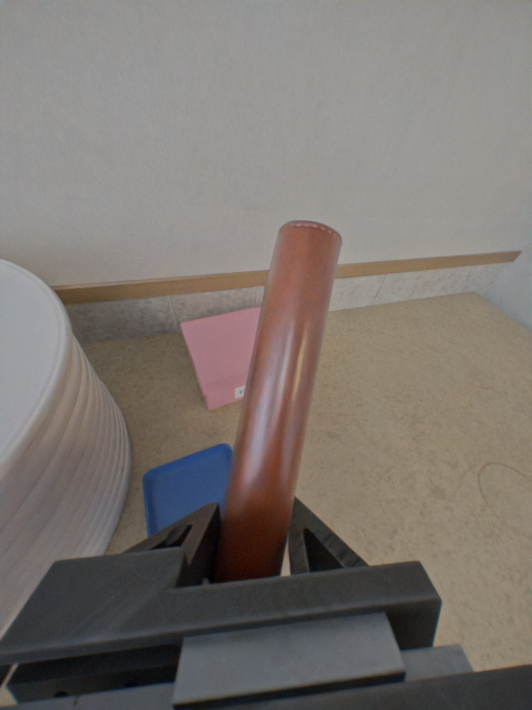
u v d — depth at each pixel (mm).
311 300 91
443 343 396
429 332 410
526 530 233
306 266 91
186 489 221
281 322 91
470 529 229
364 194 294
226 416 274
